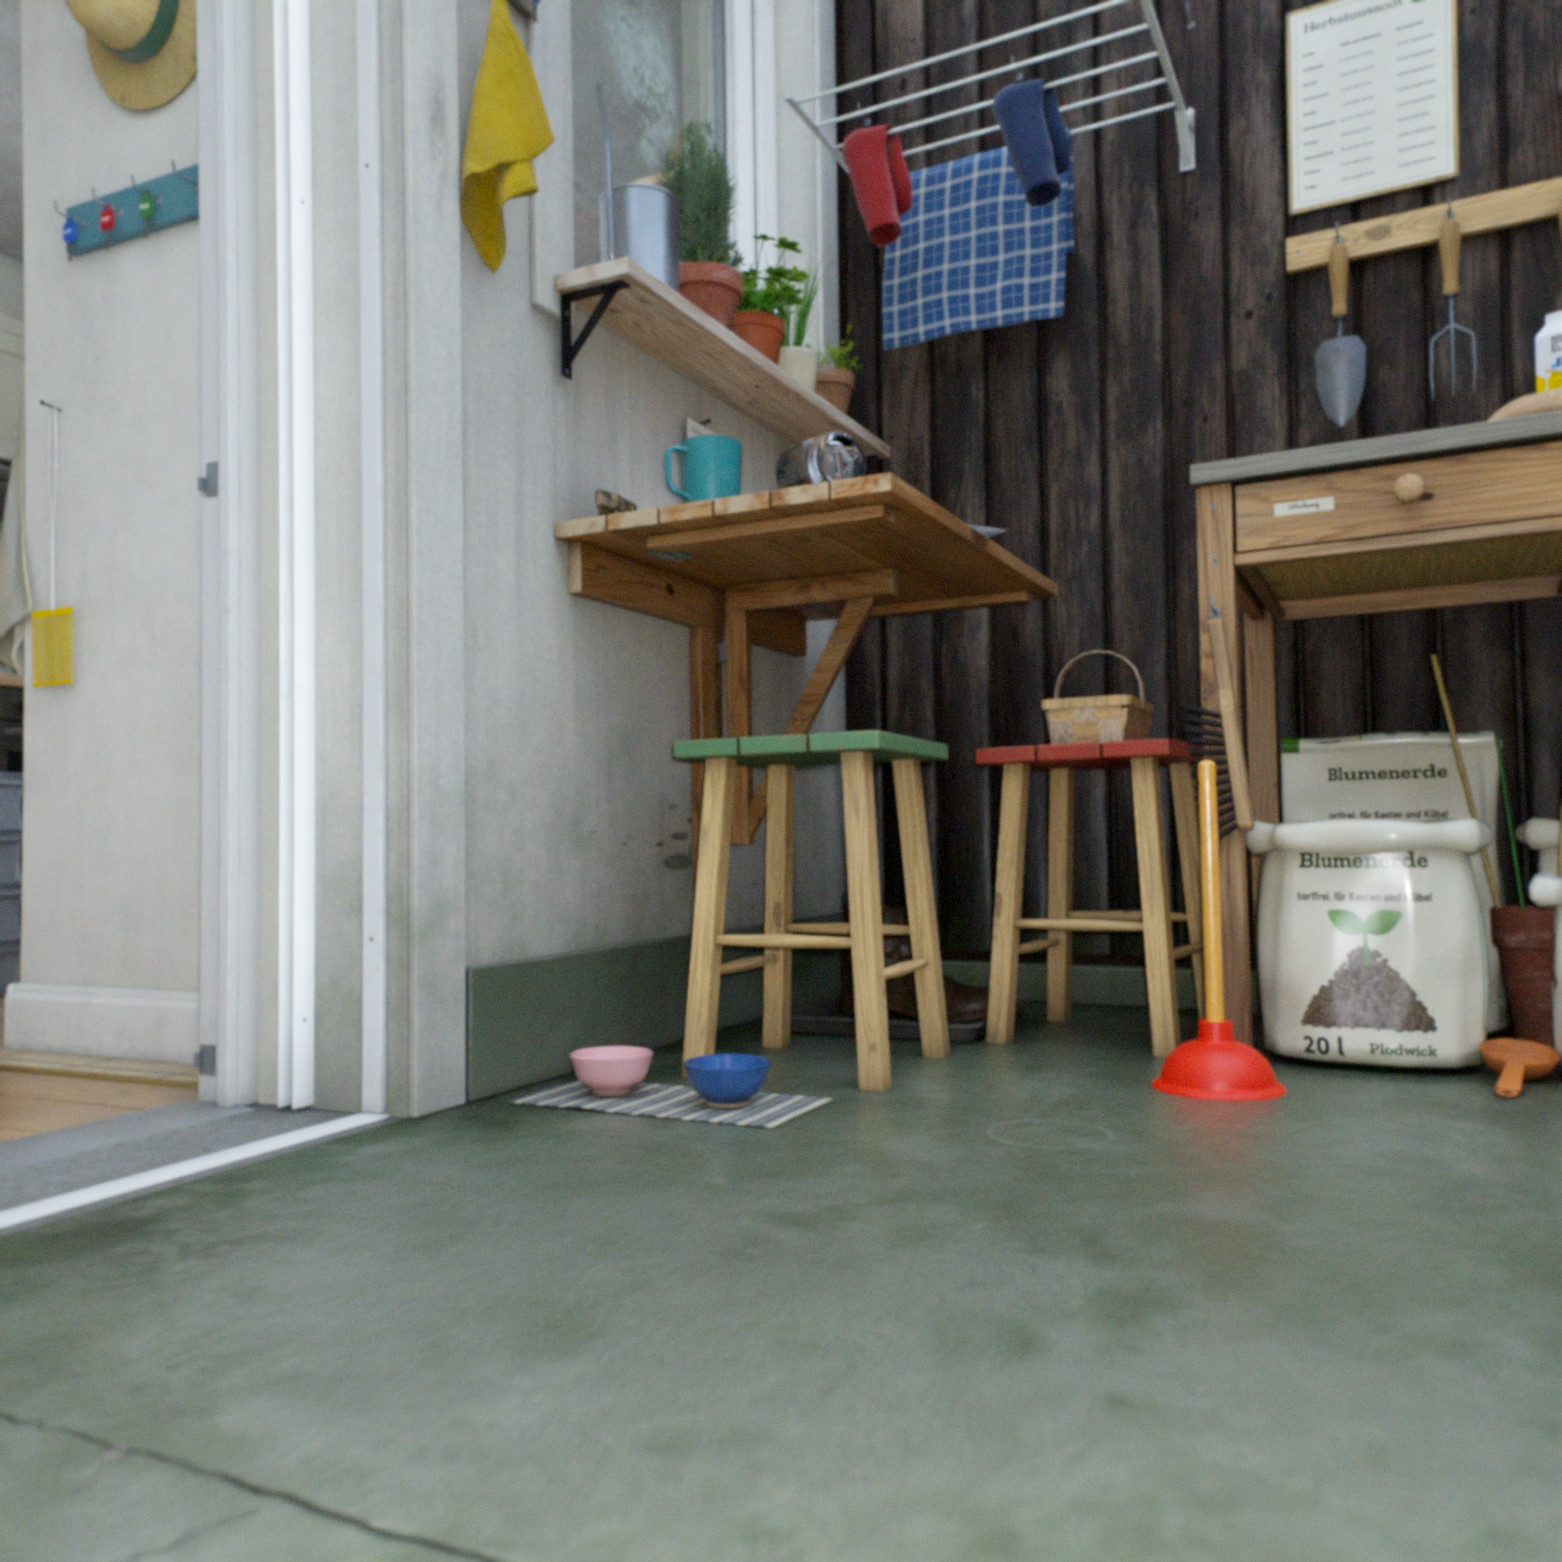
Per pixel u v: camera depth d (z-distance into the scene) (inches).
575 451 70.21
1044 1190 43.88
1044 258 91.28
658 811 76.56
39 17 82.42
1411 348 83.99
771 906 74.20
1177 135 91.12
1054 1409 27.31
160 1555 22.48
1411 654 83.27
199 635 74.43
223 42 61.91
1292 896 66.88
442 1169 47.96
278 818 61.27
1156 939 70.63
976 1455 25.35
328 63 61.25
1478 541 62.85
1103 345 93.70
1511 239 81.89
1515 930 68.07
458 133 61.83
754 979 85.62
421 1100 57.20
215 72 62.97
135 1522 23.59
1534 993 67.80
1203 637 67.55
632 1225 40.56
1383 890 64.77
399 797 57.92
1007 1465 24.94
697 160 77.01
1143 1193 43.41
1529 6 81.80
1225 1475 24.54
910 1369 29.38
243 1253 38.66
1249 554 66.81
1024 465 95.27
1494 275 82.14
